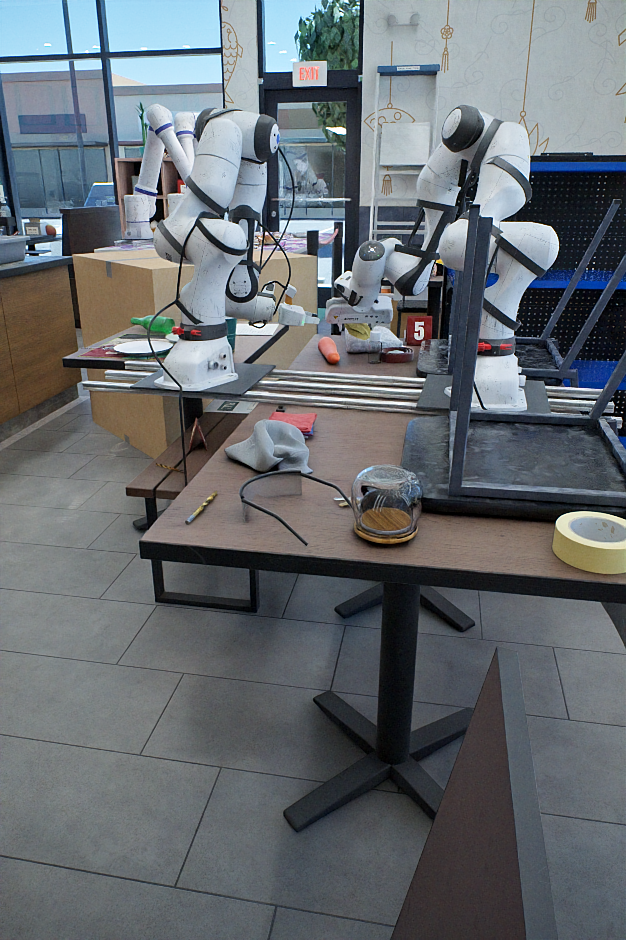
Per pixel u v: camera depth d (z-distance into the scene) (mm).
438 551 999
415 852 1400
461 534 1047
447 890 622
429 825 1459
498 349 1551
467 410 1044
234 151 1665
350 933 1247
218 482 1233
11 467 3327
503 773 537
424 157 6339
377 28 6188
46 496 3015
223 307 1746
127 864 1376
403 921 792
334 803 1471
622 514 1056
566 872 1357
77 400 4366
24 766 1609
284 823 1465
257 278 1976
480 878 529
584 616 2167
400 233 6447
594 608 2208
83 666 1947
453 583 962
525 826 477
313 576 2394
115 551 2560
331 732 1710
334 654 1995
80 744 1674
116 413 3659
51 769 1601
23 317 3710
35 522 2782
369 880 1343
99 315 3526
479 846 554
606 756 1634
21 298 3680
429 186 1779
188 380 1698
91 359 2287
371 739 1618
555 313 2112
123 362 2268
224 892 1321
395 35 6183
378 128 6489
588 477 1172
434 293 4095
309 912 1284
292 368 1989
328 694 1797
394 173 6464
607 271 2996
